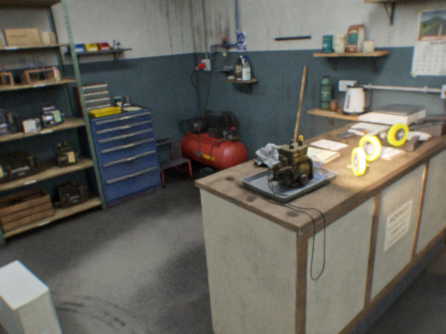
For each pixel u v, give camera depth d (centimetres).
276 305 142.3
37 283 190.9
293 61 323.4
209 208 162.4
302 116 332.2
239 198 142.8
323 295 146.6
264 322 152.3
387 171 159.7
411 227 201.2
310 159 150.6
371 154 181.8
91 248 286.1
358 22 267.3
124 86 384.2
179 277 243.5
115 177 354.1
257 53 355.1
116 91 379.5
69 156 327.4
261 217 134.7
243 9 354.0
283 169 143.4
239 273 157.4
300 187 148.9
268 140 376.0
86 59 351.6
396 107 243.6
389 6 247.3
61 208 339.4
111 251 280.0
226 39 384.9
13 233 299.9
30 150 336.2
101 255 275.5
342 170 164.4
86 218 337.4
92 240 297.9
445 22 224.0
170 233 300.7
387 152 182.1
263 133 379.1
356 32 259.2
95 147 332.6
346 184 149.0
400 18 243.8
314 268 136.3
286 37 321.8
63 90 343.8
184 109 443.4
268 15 331.6
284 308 138.7
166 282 239.3
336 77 293.9
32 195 337.0
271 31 333.9
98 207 359.0
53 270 260.7
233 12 365.9
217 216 158.9
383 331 189.0
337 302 157.3
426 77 241.1
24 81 305.3
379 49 260.5
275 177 147.0
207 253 175.3
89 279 247.8
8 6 299.8
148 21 385.9
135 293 230.7
